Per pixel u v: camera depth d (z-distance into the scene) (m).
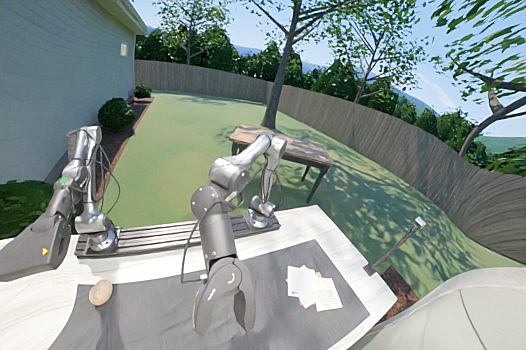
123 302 0.414
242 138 2.036
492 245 2.323
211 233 0.281
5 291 0.309
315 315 0.519
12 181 0.734
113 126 2.908
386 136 5.062
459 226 2.869
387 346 0.367
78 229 0.421
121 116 2.940
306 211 1.033
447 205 3.359
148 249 0.567
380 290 0.631
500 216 2.240
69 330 0.278
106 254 0.500
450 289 0.348
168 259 0.589
